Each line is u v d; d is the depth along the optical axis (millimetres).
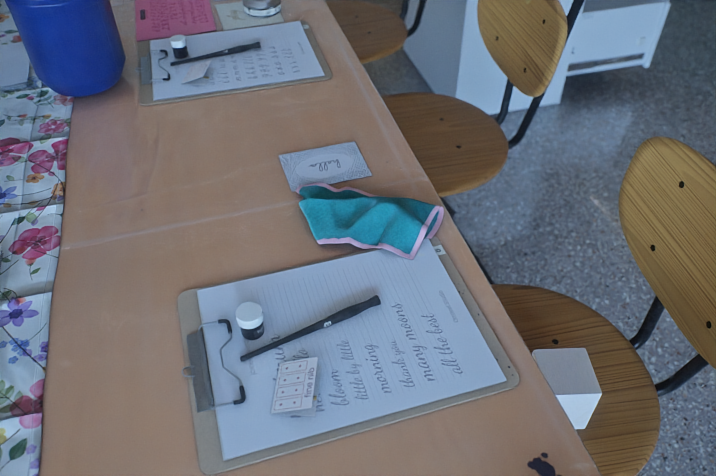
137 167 955
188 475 603
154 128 1030
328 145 991
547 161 2200
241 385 663
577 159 2207
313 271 787
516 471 603
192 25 1299
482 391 663
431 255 805
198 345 709
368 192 906
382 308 743
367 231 831
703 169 865
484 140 1492
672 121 2371
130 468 609
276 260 810
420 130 1524
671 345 1629
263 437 625
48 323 737
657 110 2426
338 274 783
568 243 1904
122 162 964
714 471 1384
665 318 1693
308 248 825
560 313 1125
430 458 613
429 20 2433
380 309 741
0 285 782
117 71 1100
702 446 1426
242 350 701
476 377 672
